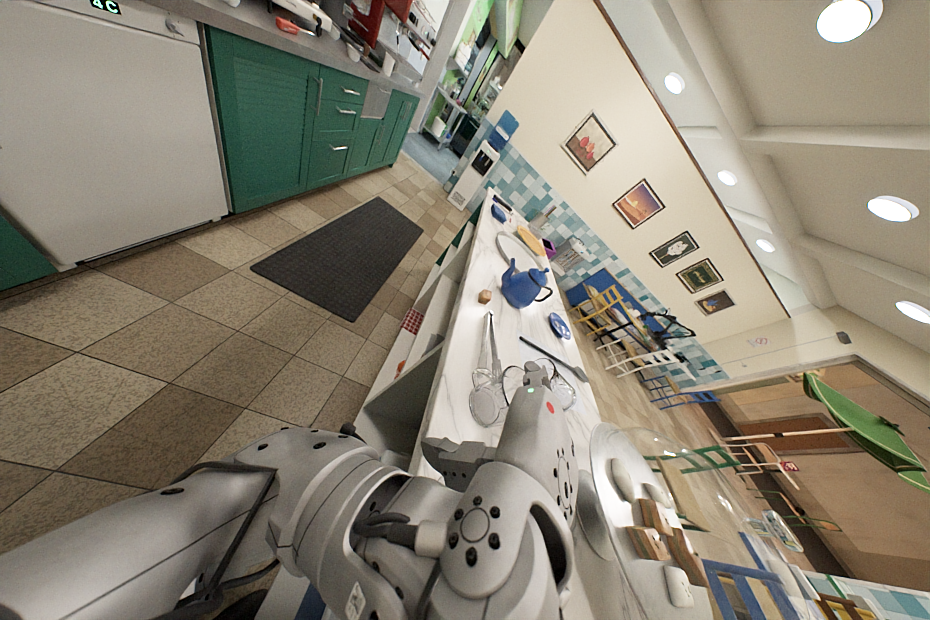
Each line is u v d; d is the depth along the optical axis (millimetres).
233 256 1057
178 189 816
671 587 270
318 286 1227
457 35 3501
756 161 2629
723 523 2782
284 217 1361
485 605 70
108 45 516
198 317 856
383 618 82
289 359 960
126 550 81
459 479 156
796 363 3681
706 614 287
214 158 863
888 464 3872
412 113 2280
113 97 566
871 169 1883
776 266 4319
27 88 462
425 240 2246
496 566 76
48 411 574
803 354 3672
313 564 104
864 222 2272
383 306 1439
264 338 948
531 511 116
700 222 3209
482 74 6654
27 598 63
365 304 1350
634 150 2783
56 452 551
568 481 137
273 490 140
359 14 1461
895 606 2332
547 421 143
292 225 1363
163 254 900
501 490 103
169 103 663
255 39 724
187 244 971
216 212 1004
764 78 2022
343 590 92
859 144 1673
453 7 3296
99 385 641
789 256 3389
